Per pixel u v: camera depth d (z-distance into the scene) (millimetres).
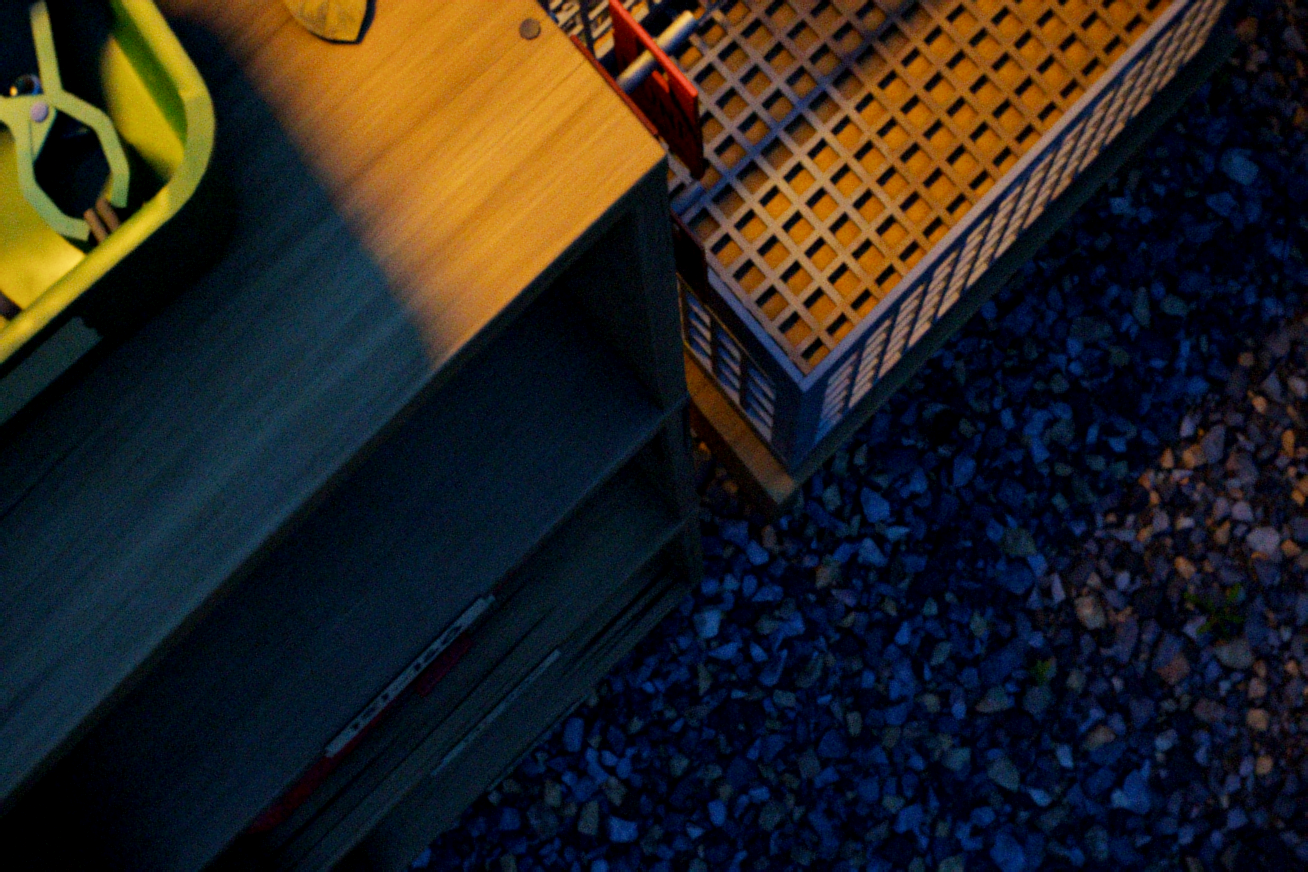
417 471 937
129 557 588
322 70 617
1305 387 1823
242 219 608
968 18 1604
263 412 595
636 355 877
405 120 612
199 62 621
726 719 1796
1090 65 1589
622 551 1267
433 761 1246
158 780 914
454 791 1579
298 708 917
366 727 1054
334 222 606
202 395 597
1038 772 1775
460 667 1258
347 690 917
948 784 1776
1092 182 1568
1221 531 1802
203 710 920
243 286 604
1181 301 1849
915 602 1814
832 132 1590
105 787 915
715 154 1581
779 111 1597
